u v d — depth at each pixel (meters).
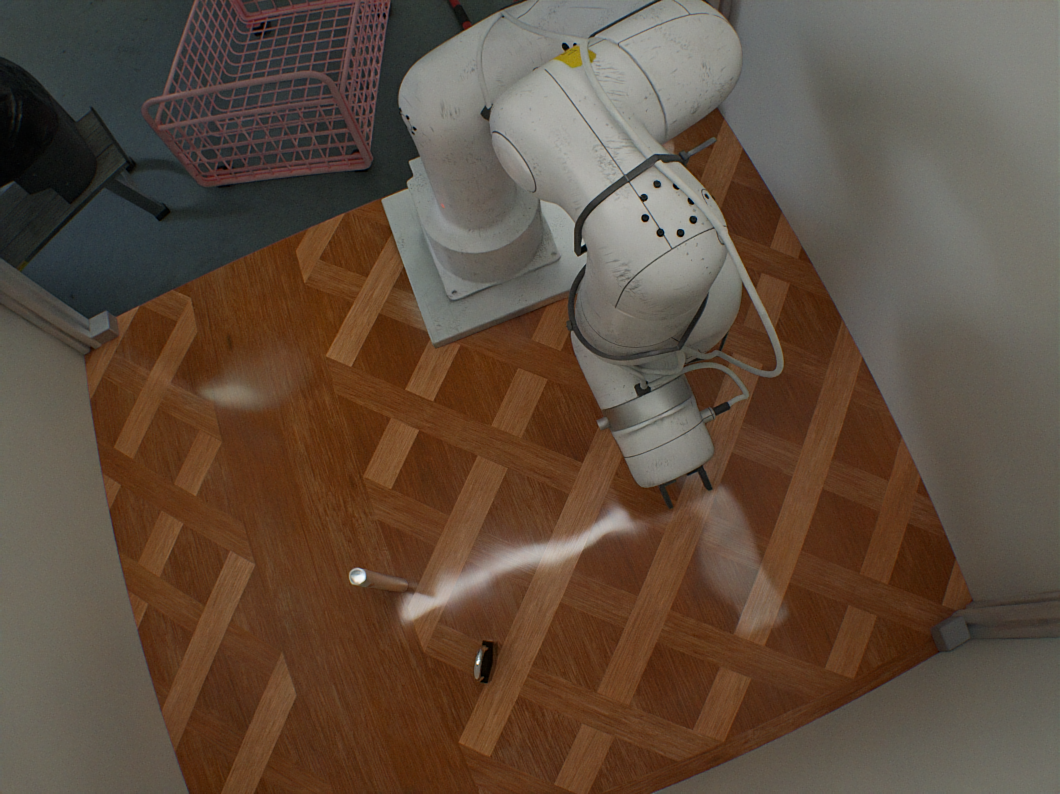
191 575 0.750
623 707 0.679
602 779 0.659
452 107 0.559
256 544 0.755
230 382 0.812
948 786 0.351
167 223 1.917
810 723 0.653
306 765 0.682
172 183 1.958
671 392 0.604
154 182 1.968
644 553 0.722
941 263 0.554
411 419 0.782
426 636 0.714
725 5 0.708
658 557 0.720
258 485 0.774
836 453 0.735
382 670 0.707
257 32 2.064
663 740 0.666
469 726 0.685
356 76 1.922
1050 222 0.405
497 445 0.767
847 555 0.703
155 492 0.781
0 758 0.446
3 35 2.311
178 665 0.720
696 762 0.656
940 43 0.437
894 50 0.492
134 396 0.818
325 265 0.846
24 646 0.534
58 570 0.634
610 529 0.732
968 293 0.532
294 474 0.774
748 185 0.834
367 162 1.793
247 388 0.808
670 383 0.605
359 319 0.822
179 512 0.772
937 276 0.567
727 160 0.846
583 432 0.763
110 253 1.909
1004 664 0.507
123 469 0.792
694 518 0.728
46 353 0.751
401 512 0.754
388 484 0.763
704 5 0.415
